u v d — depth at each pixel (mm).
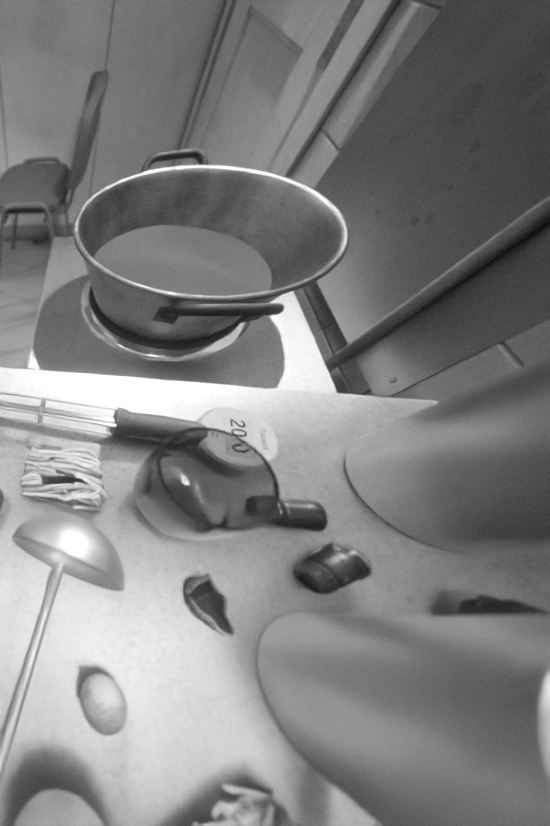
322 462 269
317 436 281
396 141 422
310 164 585
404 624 145
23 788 193
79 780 191
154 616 229
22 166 1556
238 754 188
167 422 277
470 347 318
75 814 159
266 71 804
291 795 177
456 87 358
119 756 194
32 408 320
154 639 222
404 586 217
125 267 550
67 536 182
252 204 515
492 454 175
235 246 537
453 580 215
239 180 516
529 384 166
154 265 541
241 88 935
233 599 228
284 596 224
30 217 1936
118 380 346
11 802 191
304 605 220
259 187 501
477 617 141
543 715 88
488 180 320
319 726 155
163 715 201
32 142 1593
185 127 1429
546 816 82
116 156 1571
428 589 215
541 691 91
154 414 291
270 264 494
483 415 180
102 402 334
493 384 185
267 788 179
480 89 335
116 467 293
